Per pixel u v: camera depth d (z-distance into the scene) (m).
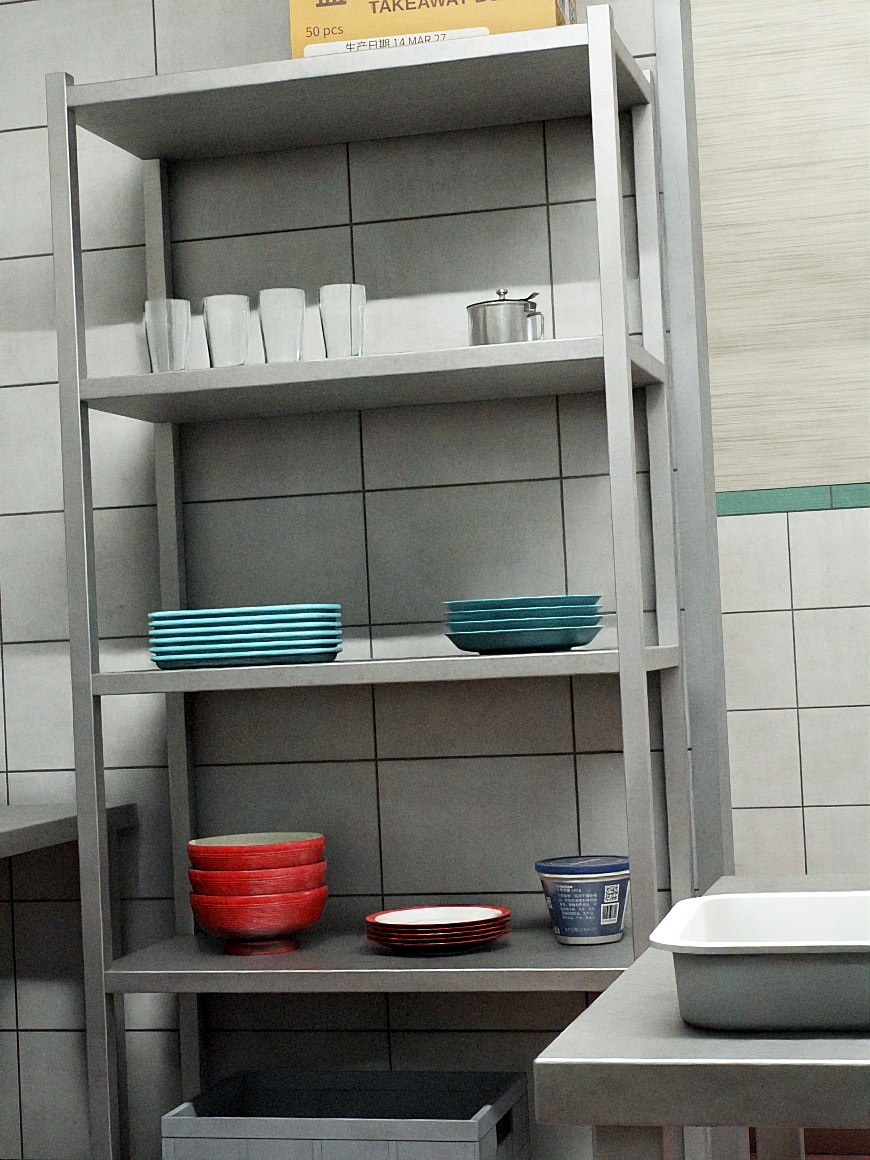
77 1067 3.223
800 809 4.253
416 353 2.719
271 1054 3.143
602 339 2.657
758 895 1.342
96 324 3.234
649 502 3.010
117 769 3.215
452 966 2.714
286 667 2.758
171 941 3.076
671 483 2.968
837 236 4.252
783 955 1.140
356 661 2.767
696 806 2.983
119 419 3.222
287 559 3.149
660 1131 1.110
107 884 2.842
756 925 1.336
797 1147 1.801
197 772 3.180
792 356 4.271
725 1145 2.966
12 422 3.267
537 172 3.060
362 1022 3.108
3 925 3.258
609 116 2.658
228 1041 3.161
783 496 4.271
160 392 2.809
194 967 2.812
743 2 4.308
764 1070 1.075
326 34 2.805
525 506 3.057
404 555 3.103
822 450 4.253
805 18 4.275
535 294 2.791
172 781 3.147
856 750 4.227
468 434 3.080
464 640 2.803
